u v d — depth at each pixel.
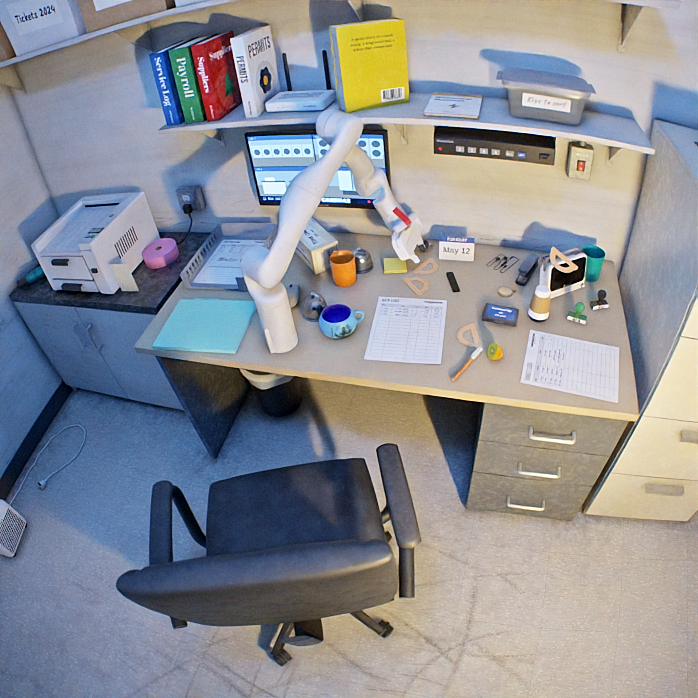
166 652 1.532
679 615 1.414
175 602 0.780
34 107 1.706
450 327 1.488
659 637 1.377
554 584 1.609
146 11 1.121
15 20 1.178
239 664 1.505
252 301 1.636
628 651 1.370
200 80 1.304
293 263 1.784
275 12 1.294
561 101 1.133
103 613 1.634
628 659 1.349
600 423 1.295
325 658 1.513
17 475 2.095
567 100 1.124
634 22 0.943
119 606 1.658
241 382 2.283
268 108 1.375
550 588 1.601
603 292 1.446
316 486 1.482
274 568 0.773
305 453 2.111
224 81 1.371
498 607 1.581
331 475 1.507
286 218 1.226
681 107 1.163
